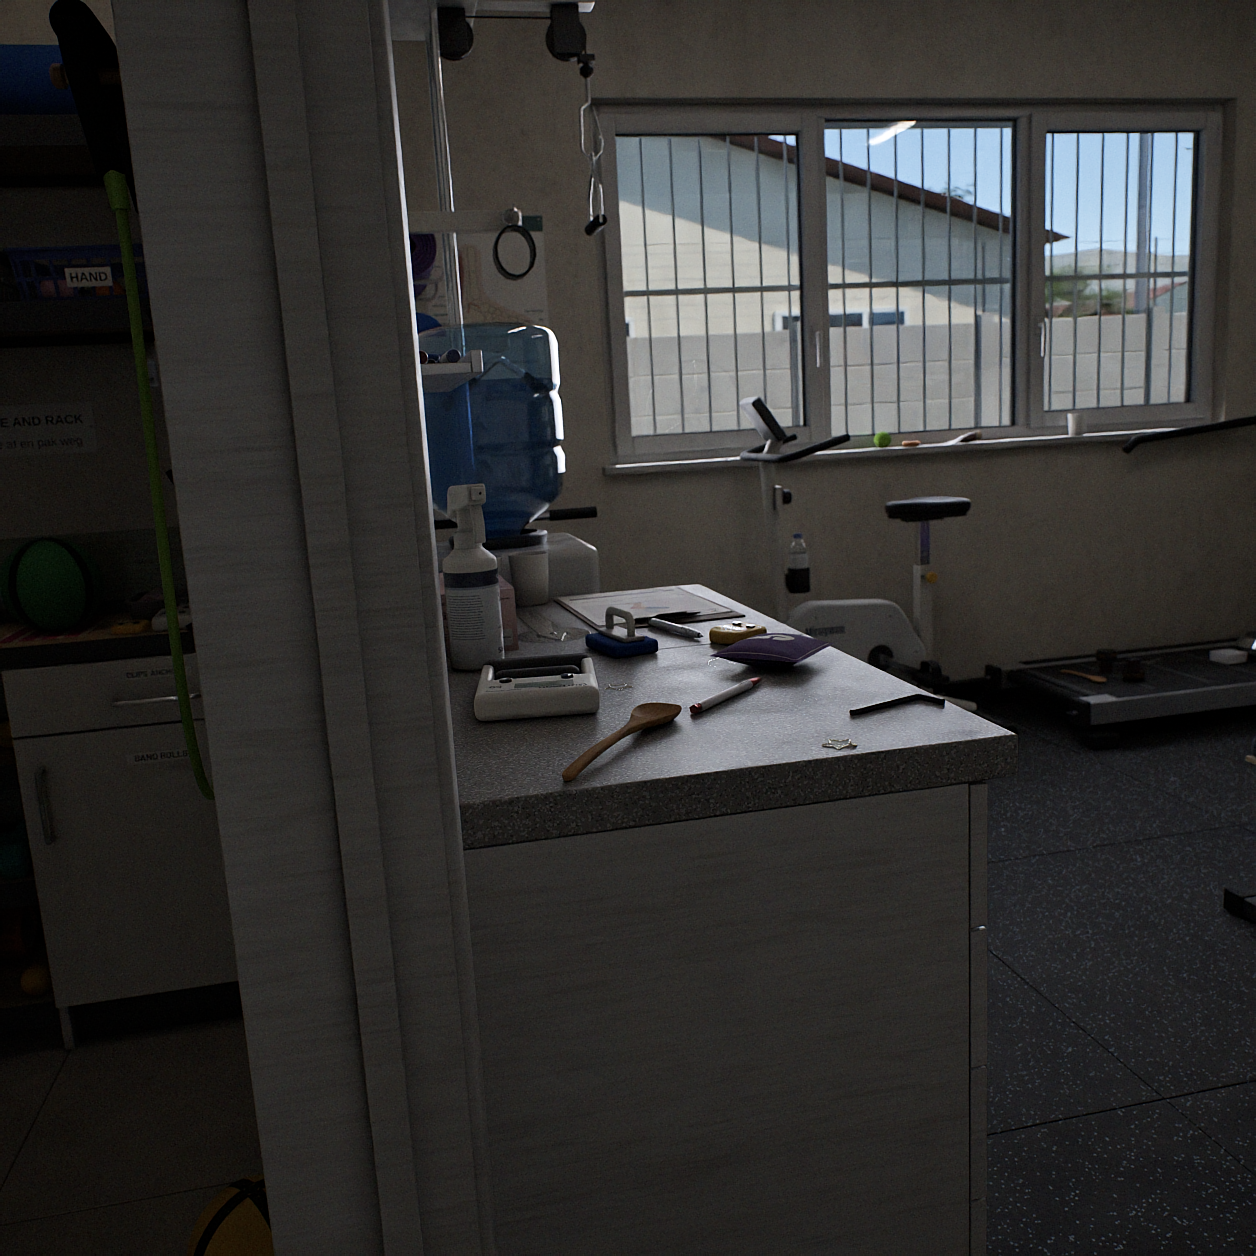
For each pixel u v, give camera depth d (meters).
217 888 2.264
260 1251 1.471
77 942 2.223
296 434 0.725
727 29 3.930
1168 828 3.087
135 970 2.256
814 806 0.975
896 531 4.384
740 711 1.138
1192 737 3.873
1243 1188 1.692
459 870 0.818
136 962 2.254
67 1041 2.273
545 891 0.935
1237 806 3.219
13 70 1.975
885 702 1.119
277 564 0.748
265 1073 0.805
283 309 0.711
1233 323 4.548
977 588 4.501
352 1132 0.826
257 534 0.742
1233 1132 1.820
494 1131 0.961
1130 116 4.349
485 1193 0.865
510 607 1.503
